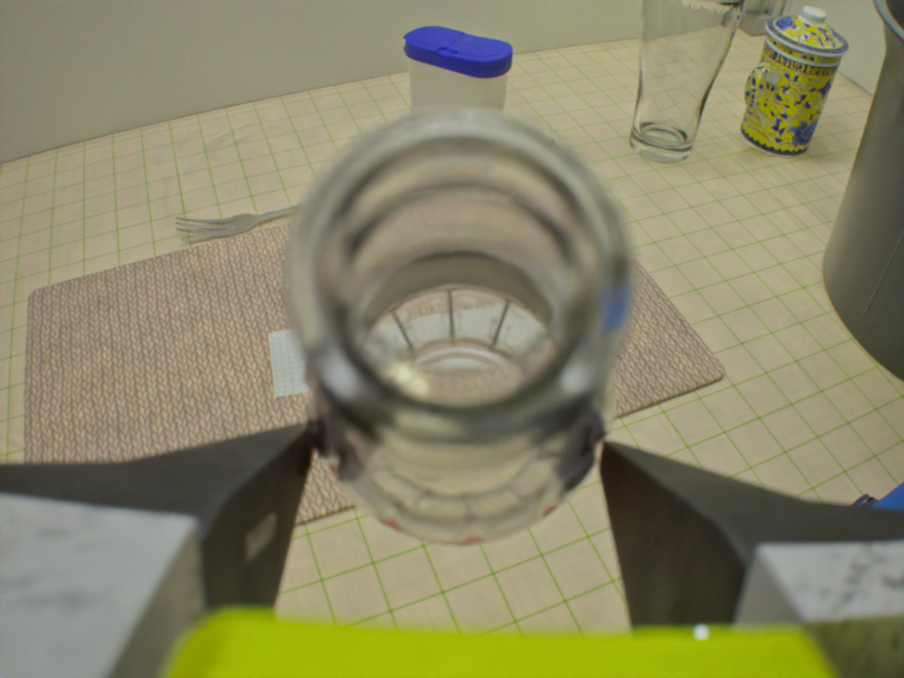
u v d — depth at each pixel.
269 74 0.711
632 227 0.592
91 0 0.584
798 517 0.074
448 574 0.384
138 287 0.528
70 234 0.577
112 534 0.057
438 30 0.578
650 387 0.471
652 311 0.519
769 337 0.509
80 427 0.439
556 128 0.695
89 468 0.076
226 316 0.508
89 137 0.677
